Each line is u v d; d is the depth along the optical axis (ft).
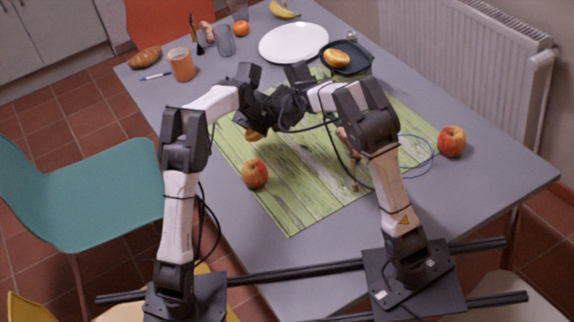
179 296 4.258
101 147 10.159
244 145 5.811
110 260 8.312
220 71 6.814
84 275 8.201
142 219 6.582
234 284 4.636
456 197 4.903
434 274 4.280
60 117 11.009
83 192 7.191
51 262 8.479
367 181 5.189
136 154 7.451
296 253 4.781
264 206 5.191
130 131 10.336
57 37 11.243
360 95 3.854
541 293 6.819
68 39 11.368
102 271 8.195
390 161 3.798
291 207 5.128
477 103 7.865
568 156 7.276
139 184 7.104
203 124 4.064
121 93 11.221
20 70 11.245
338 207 5.035
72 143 10.381
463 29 7.418
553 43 6.657
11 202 6.134
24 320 4.776
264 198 5.259
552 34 6.610
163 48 7.393
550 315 4.969
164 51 7.338
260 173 5.222
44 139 10.608
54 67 11.761
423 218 4.808
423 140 5.428
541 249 7.231
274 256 4.798
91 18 11.361
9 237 8.990
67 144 10.386
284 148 5.679
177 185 4.083
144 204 6.809
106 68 11.951
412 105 5.814
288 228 4.967
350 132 3.762
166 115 4.095
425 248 4.141
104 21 11.406
